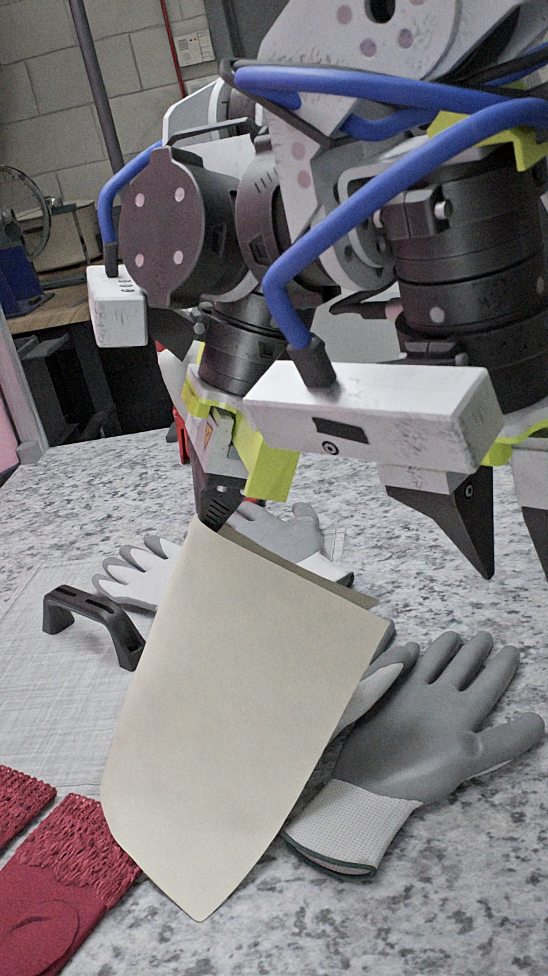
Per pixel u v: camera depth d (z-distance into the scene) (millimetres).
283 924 484
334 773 563
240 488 478
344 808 529
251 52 3116
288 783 524
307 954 463
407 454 277
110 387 3595
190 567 518
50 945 483
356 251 336
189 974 466
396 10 267
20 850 560
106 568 885
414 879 494
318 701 521
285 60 299
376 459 289
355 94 262
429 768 539
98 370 2366
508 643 673
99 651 781
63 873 532
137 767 556
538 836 503
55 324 2285
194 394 477
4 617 876
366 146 339
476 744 550
